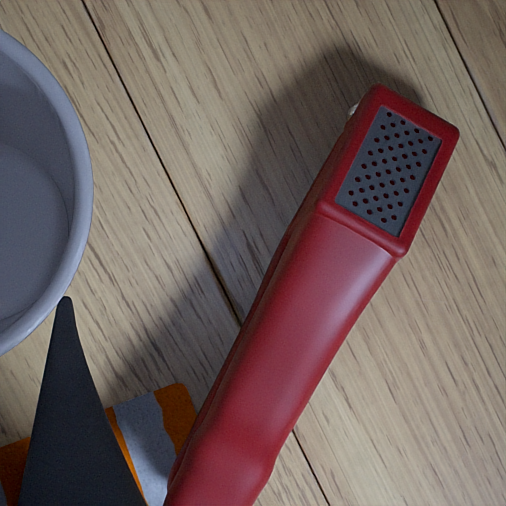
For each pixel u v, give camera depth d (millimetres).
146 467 483
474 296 488
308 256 442
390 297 487
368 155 448
